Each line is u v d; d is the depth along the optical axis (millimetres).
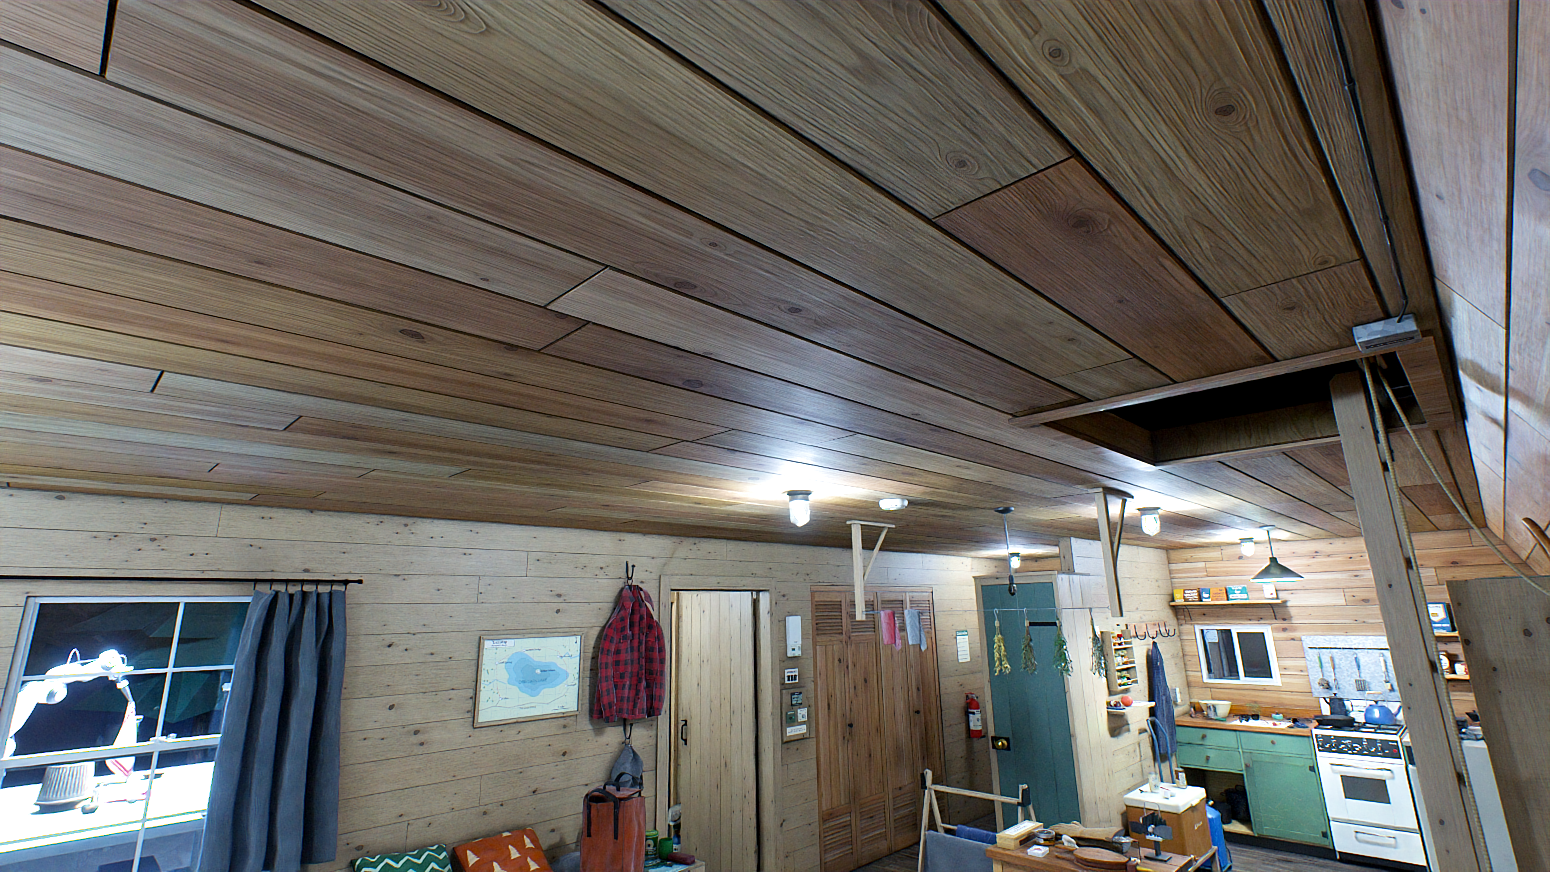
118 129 741
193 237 952
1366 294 1209
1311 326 1348
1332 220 973
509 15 612
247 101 704
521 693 3751
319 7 599
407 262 1030
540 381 1558
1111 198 908
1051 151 811
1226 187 890
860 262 1060
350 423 1857
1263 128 781
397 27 621
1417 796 2804
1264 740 5595
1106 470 2739
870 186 873
